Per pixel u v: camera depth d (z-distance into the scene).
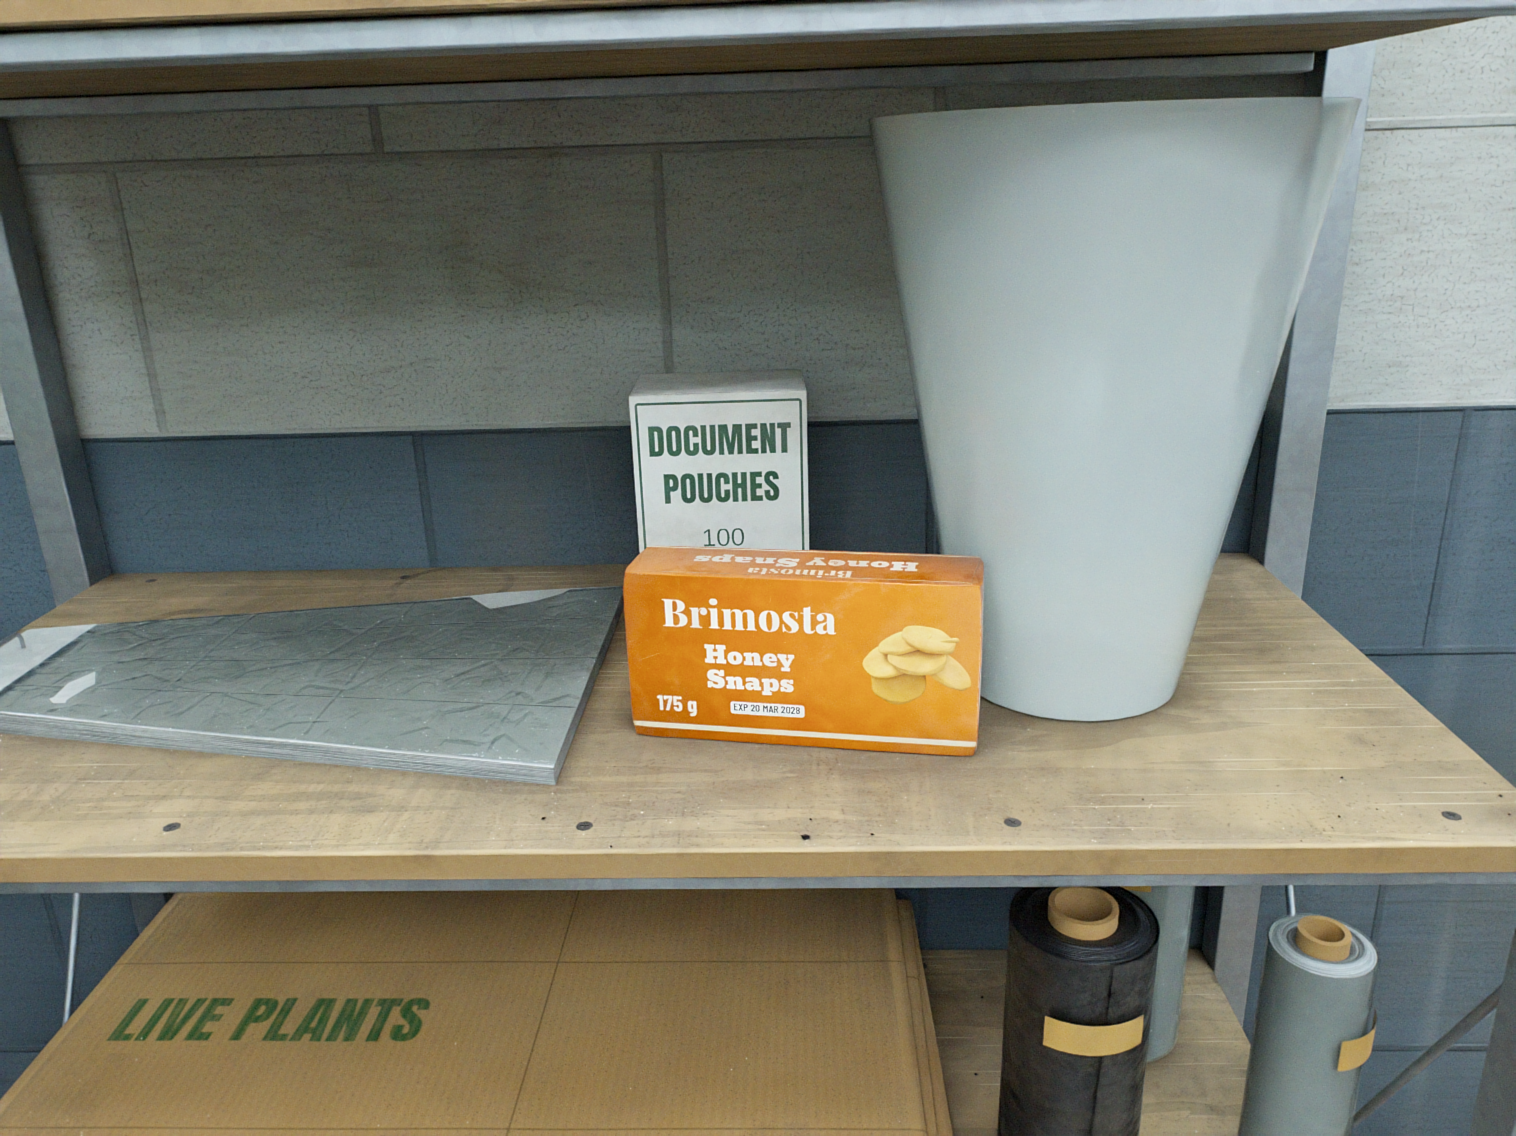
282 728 0.719
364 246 0.954
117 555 1.055
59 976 1.219
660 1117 0.844
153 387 1.001
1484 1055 1.192
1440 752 0.673
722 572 0.681
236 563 1.053
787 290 0.955
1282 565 0.980
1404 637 1.040
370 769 0.694
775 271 0.950
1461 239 0.924
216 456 1.020
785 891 1.100
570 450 1.007
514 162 0.928
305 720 0.729
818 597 0.667
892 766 0.678
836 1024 0.930
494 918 1.073
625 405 0.992
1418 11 0.469
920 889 1.147
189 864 0.615
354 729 0.716
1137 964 0.754
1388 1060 1.198
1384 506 1.000
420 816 0.642
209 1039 0.934
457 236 0.949
